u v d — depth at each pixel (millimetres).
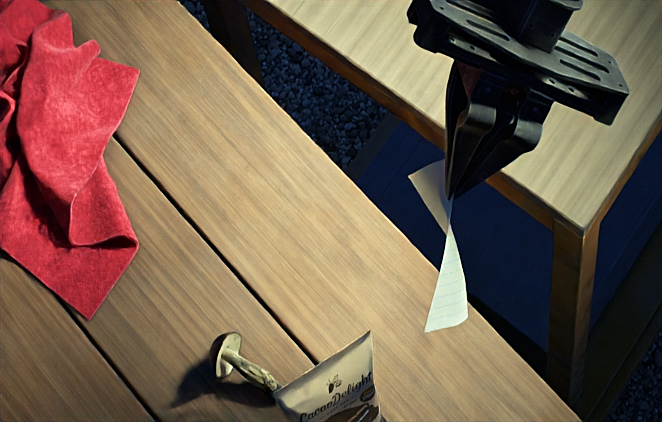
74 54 1296
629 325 1906
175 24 1335
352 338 1197
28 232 1265
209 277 1233
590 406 1869
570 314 1421
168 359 1208
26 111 1269
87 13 1350
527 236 1860
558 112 1313
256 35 2320
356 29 1370
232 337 1184
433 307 999
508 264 1848
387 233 1230
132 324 1224
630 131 1298
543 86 937
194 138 1286
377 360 1187
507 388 1166
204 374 1199
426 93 1336
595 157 1292
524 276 1839
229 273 1232
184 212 1260
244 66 1595
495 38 909
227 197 1260
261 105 1291
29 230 1266
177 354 1209
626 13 1345
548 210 1288
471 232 1870
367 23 1372
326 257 1228
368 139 2073
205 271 1235
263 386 1177
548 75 967
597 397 1873
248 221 1249
